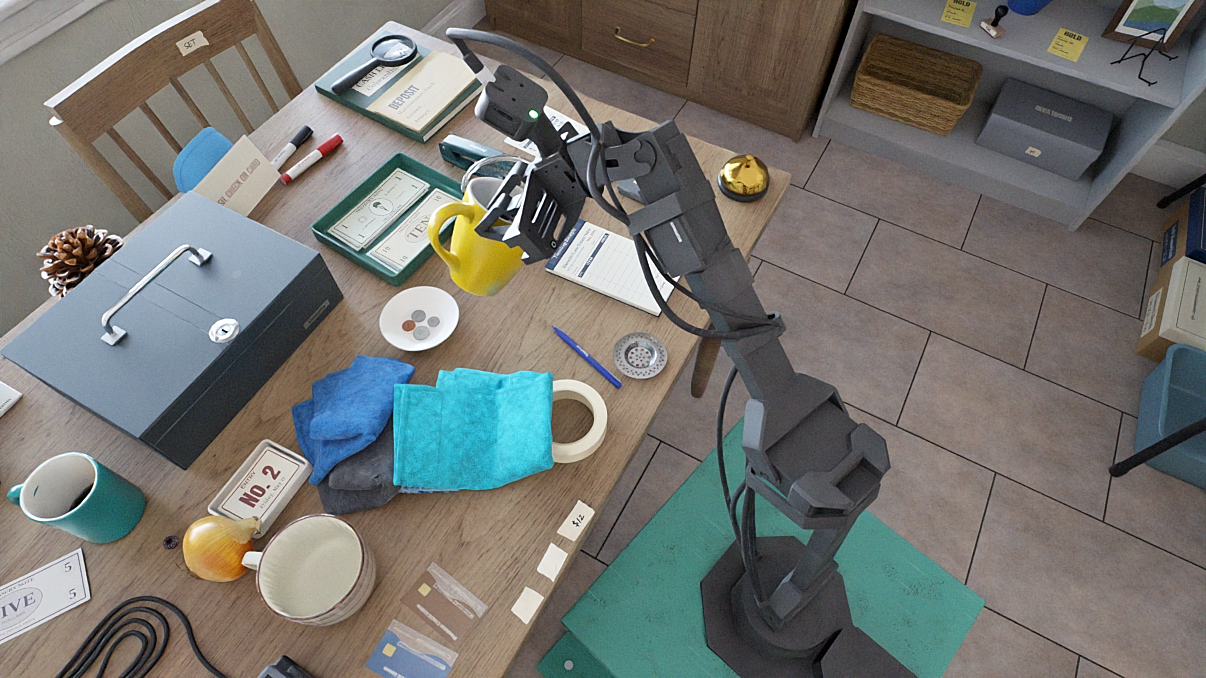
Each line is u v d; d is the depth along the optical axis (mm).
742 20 1986
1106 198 2133
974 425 1716
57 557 784
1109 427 1719
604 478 843
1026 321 1884
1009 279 1960
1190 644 1454
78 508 717
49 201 1504
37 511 734
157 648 735
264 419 878
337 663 730
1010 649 1443
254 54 1798
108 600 760
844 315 1886
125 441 859
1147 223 2080
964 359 1817
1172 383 1778
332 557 782
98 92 1043
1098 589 1511
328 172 1109
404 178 1089
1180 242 1931
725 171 1076
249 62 1234
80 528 740
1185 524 1590
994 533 1573
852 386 1770
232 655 733
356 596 711
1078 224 2030
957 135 2145
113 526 771
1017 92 2074
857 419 1720
